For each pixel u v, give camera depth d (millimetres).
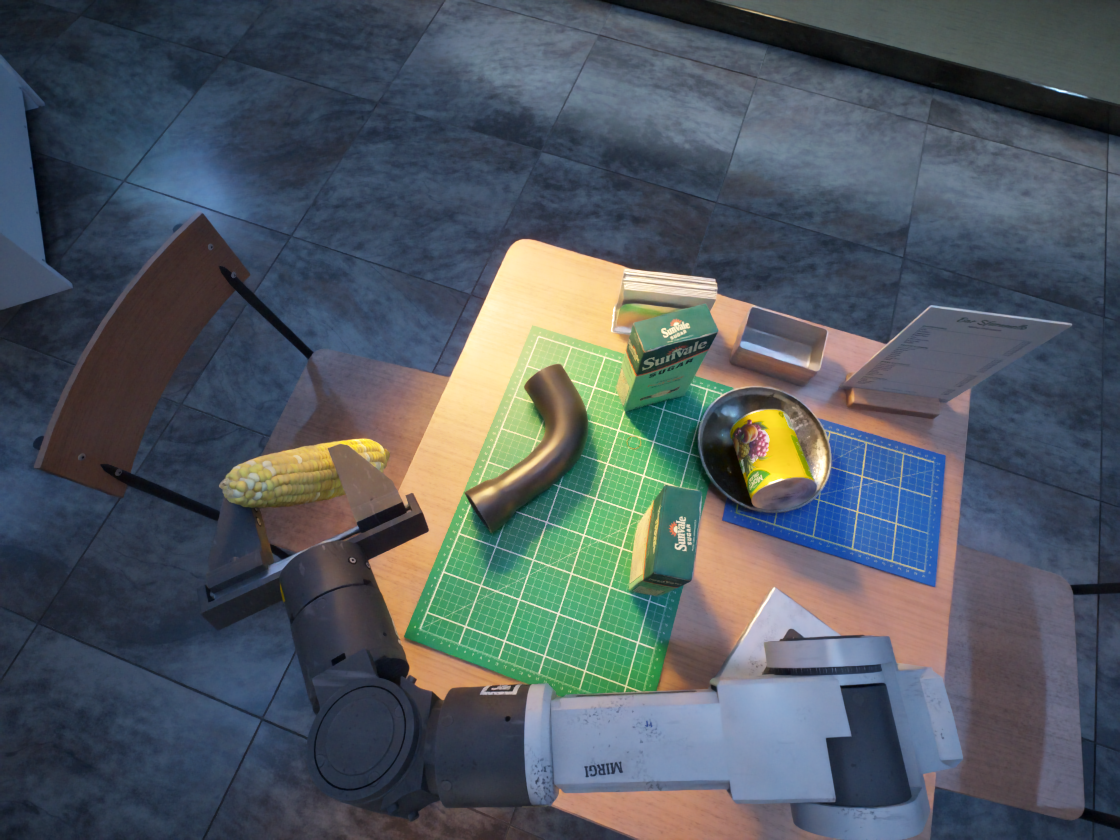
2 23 2130
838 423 811
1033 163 1981
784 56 2145
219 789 1280
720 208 1886
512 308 867
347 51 2111
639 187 1911
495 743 296
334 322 1707
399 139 1965
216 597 380
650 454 786
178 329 900
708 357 844
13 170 1685
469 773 294
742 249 1829
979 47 1970
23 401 1599
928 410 801
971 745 937
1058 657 988
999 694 966
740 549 745
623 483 771
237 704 1341
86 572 1440
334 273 1768
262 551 402
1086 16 1845
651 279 774
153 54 2087
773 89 2083
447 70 2087
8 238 1524
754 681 303
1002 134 2026
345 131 1974
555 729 307
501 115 2013
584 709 309
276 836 1251
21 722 1320
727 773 291
